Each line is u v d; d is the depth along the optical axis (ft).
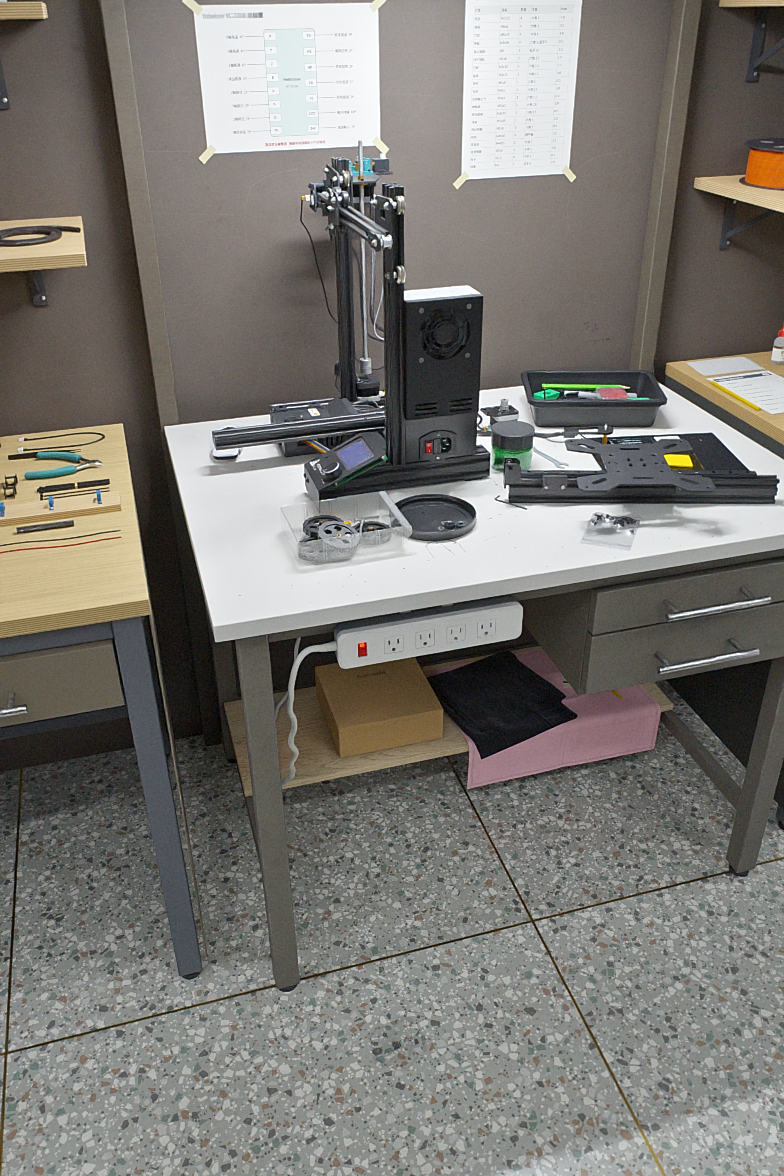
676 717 6.508
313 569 4.287
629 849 6.177
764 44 5.826
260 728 4.349
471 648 7.521
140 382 5.789
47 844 6.281
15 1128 4.683
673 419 5.777
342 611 4.040
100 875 6.049
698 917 5.710
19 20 4.749
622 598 4.565
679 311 6.564
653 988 5.302
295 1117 4.711
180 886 5.014
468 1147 4.576
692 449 5.360
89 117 5.036
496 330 6.261
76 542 4.535
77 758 7.002
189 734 7.178
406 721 6.117
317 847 6.227
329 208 4.876
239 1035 5.092
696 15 5.485
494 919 5.717
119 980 5.391
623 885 5.925
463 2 5.257
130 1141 4.622
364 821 6.421
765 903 5.792
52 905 5.851
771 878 5.957
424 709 6.149
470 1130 4.645
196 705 7.066
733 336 6.781
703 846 6.191
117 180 5.218
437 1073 4.896
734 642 4.869
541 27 5.426
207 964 5.474
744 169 6.187
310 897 5.877
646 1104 4.744
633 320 6.501
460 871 6.038
